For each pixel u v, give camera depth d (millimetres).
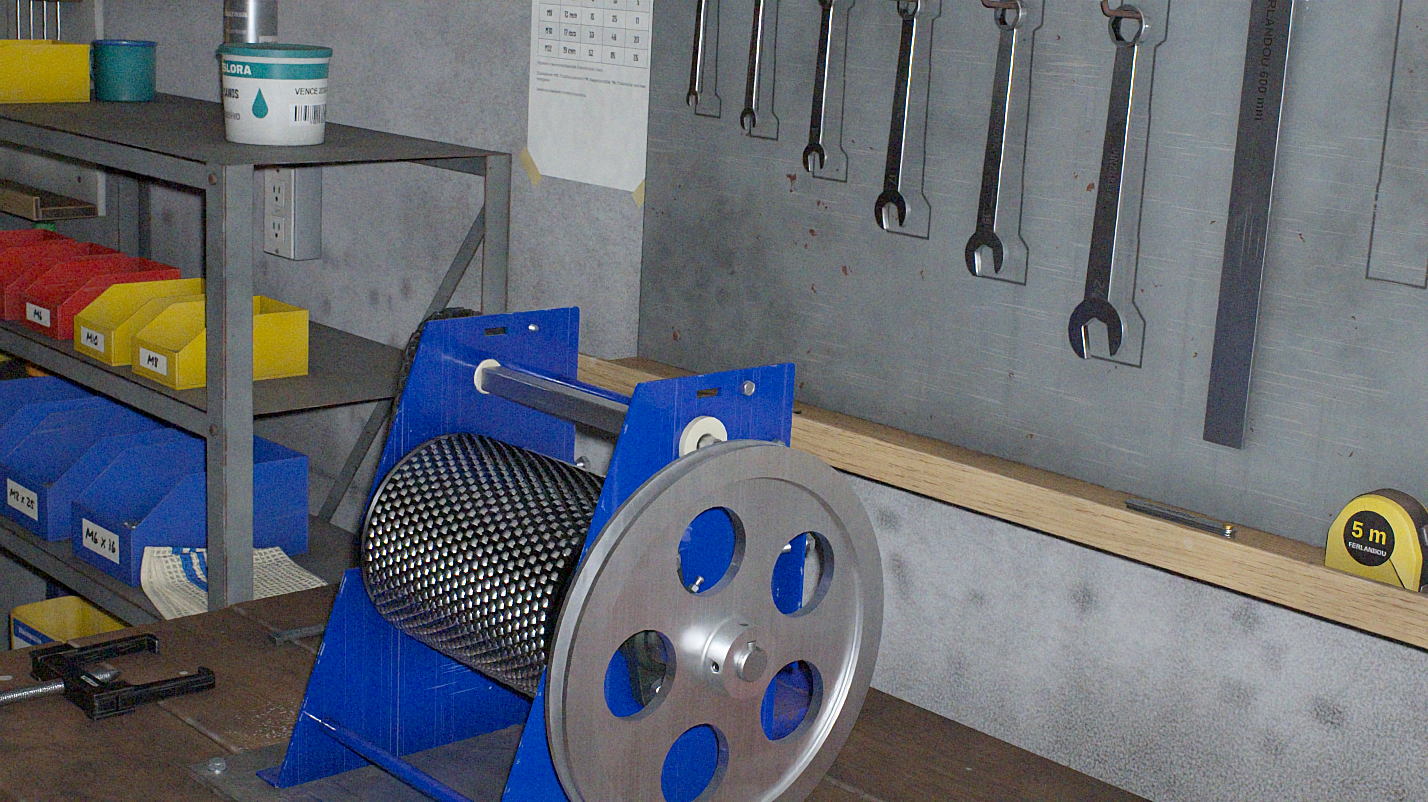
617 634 1291
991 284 1686
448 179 2309
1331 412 1459
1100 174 1560
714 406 1431
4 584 3443
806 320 1856
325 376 2230
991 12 1652
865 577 1441
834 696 1453
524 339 1630
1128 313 1584
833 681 1449
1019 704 1754
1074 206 1612
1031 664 1739
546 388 1542
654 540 1297
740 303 1920
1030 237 1649
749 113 1848
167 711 1718
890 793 1628
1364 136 1414
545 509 1431
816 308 1844
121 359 2228
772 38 1847
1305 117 1447
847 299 1813
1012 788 1650
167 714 1709
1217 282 1519
